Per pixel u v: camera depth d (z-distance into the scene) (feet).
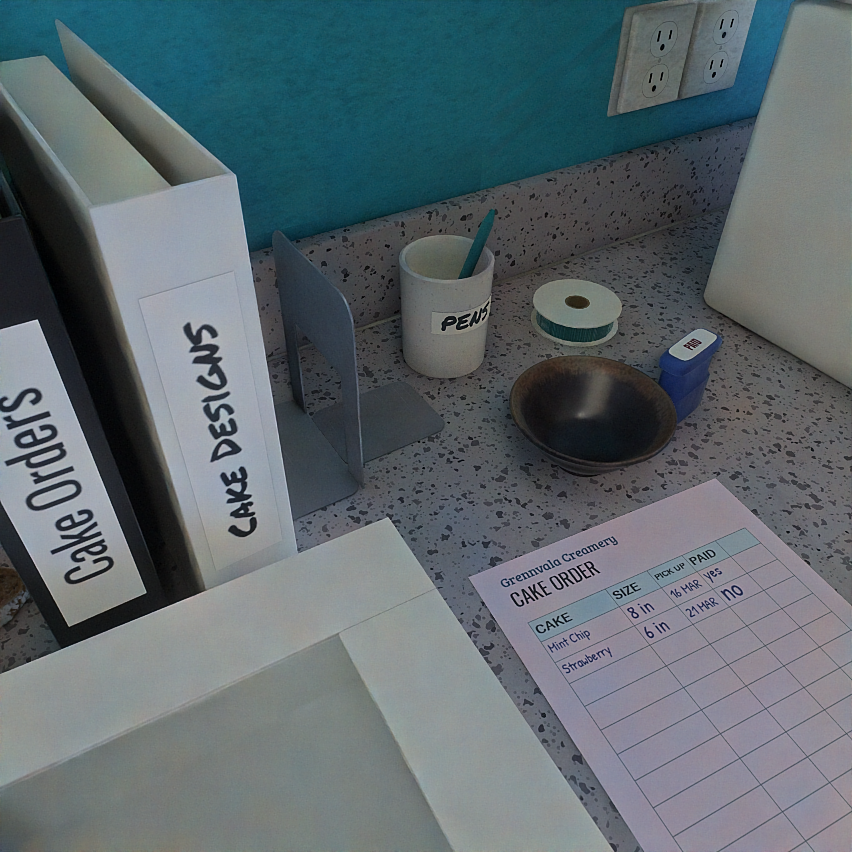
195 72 1.740
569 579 1.648
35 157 1.073
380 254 2.235
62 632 1.227
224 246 0.968
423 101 2.105
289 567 1.147
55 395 0.976
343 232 2.152
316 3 1.796
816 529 1.769
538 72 2.258
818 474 1.905
